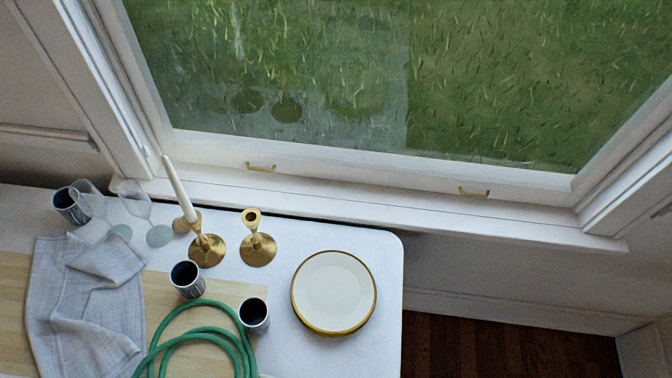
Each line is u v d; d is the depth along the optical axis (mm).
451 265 1388
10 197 1139
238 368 929
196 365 943
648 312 1512
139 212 1126
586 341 1714
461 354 1679
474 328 1730
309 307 980
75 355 946
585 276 1334
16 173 1230
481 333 1721
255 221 931
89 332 951
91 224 1106
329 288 1005
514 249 1243
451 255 1326
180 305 995
